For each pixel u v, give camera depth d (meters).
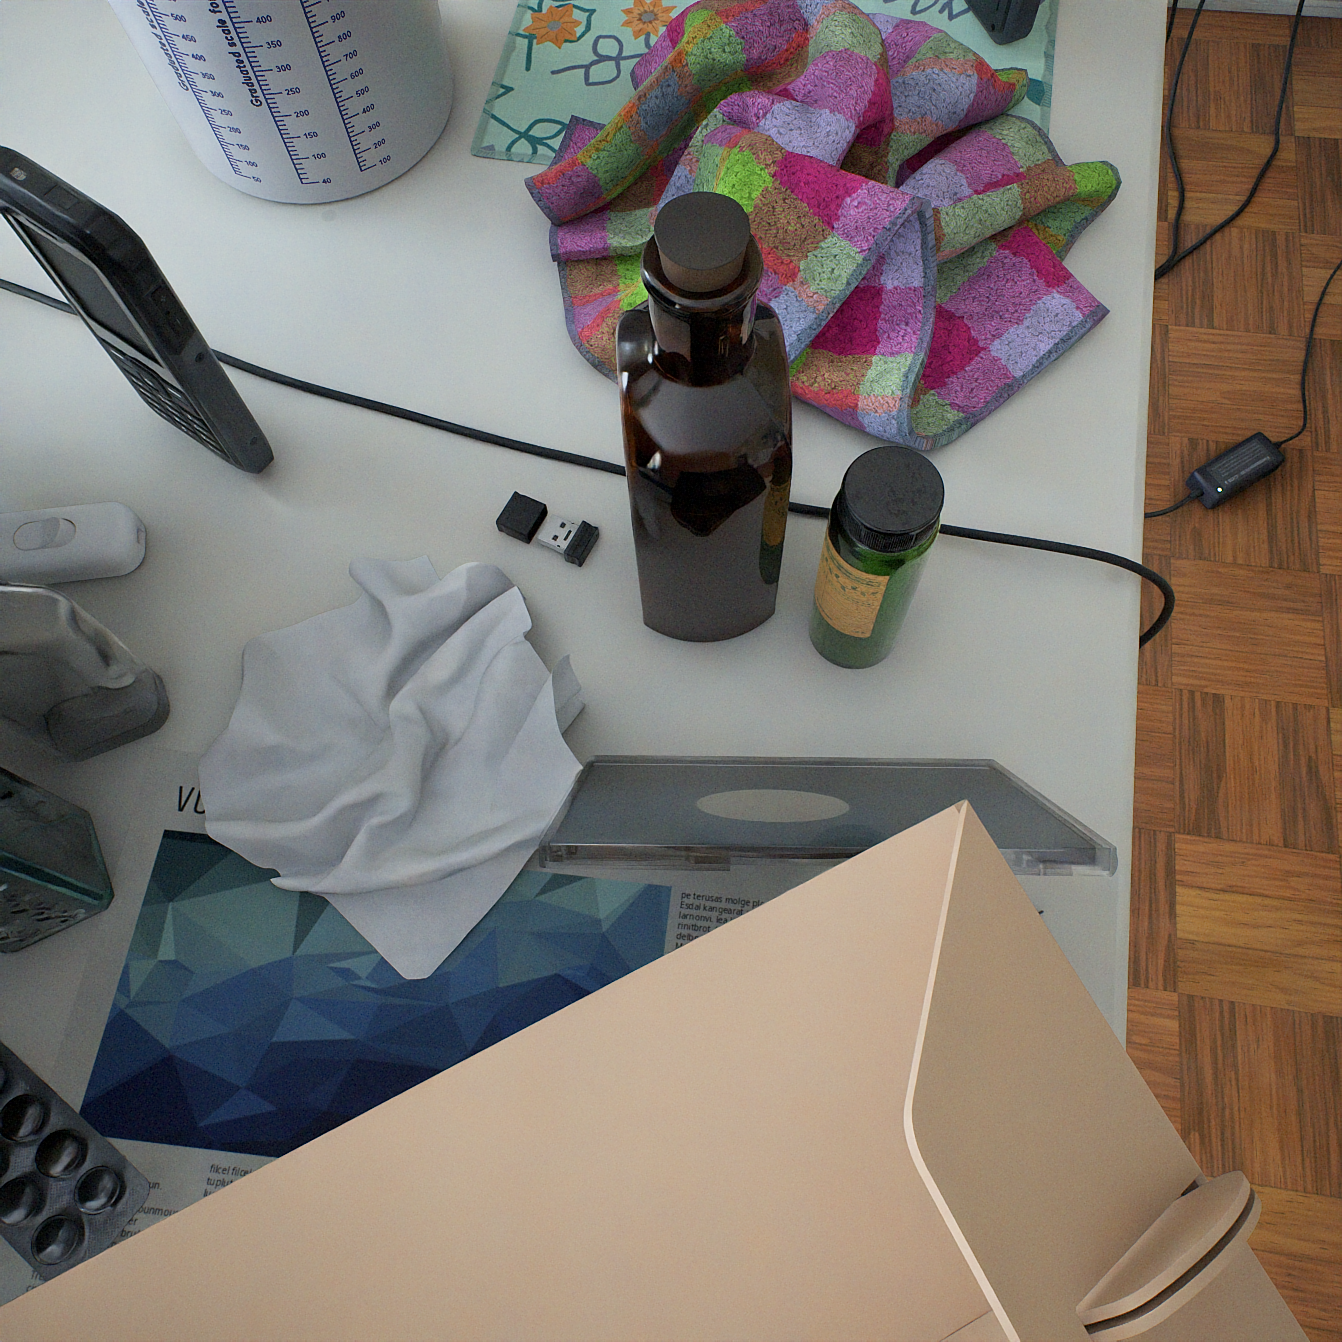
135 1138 0.371
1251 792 1.155
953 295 0.477
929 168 0.481
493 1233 0.197
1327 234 1.409
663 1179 0.199
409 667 0.422
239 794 0.411
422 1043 0.379
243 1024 0.383
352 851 0.377
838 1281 0.193
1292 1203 1.018
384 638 0.418
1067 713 0.418
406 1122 0.204
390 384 0.477
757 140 0.433
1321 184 1.438
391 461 0.463
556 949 0.390
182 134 0.529
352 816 0.388
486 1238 0.197
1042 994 0.201
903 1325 0.190
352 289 0.495
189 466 0.464
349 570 0.425
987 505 0.450
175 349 0.382
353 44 0.451
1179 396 1.329
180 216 0.512
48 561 0.432
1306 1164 1.029
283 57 0.443
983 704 0.420
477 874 0.396
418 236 0.505
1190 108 1.489
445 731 0.416
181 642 0.435
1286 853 1.131
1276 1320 0.188
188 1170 0.367
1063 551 0.430
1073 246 0.496
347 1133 0.204
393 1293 0.194
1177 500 1.279
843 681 0.424
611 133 0.456
